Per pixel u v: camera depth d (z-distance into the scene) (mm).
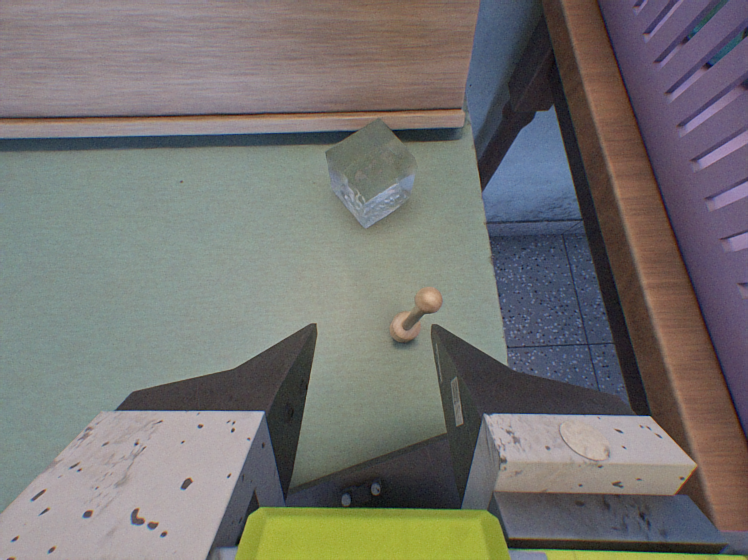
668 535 57
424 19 228
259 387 80
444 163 276
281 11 222
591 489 63
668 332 196
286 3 219
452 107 268
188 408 73
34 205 260
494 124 582
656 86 221
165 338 231
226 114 265
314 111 266
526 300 1021
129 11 219
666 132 215
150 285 243
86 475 57
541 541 57
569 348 980
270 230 256
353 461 210
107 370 225
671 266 209
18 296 239
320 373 226
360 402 220
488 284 245
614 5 255
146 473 57
